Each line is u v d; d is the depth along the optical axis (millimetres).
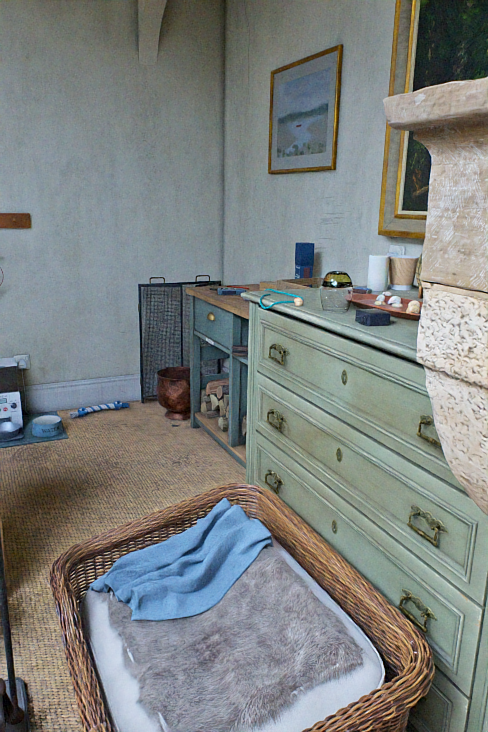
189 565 1503
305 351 1626
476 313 653
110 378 3699
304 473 1697
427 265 711
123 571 1482
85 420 3438
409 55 2080
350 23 2413
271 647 1213
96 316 3571
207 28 3430
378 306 1631
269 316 1798
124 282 3593
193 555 1507
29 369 3479
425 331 730
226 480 2738
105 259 3509
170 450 3052
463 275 661
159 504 2511
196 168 3608
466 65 1876
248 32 3215
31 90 3123
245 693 1119
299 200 2905
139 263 3603
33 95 3133
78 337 3556
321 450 1600
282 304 1708
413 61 2077
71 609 1409
